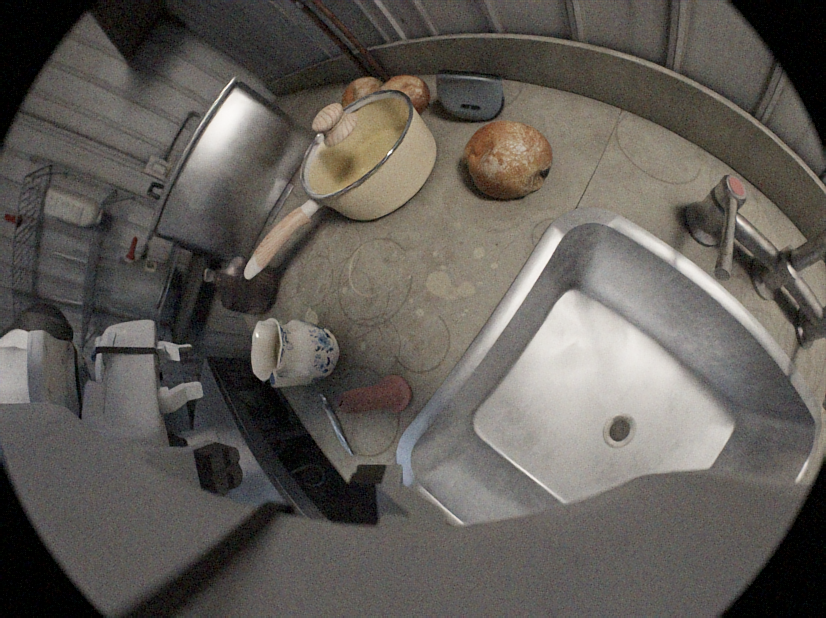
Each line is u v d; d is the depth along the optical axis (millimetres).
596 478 307
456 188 304
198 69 507
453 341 272
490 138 225
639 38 104
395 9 246
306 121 567
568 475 333
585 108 232
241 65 618
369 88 379
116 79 262
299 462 1553
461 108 289
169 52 363
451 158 316
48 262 334
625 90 175
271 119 392
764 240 82
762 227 101
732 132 89
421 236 315
